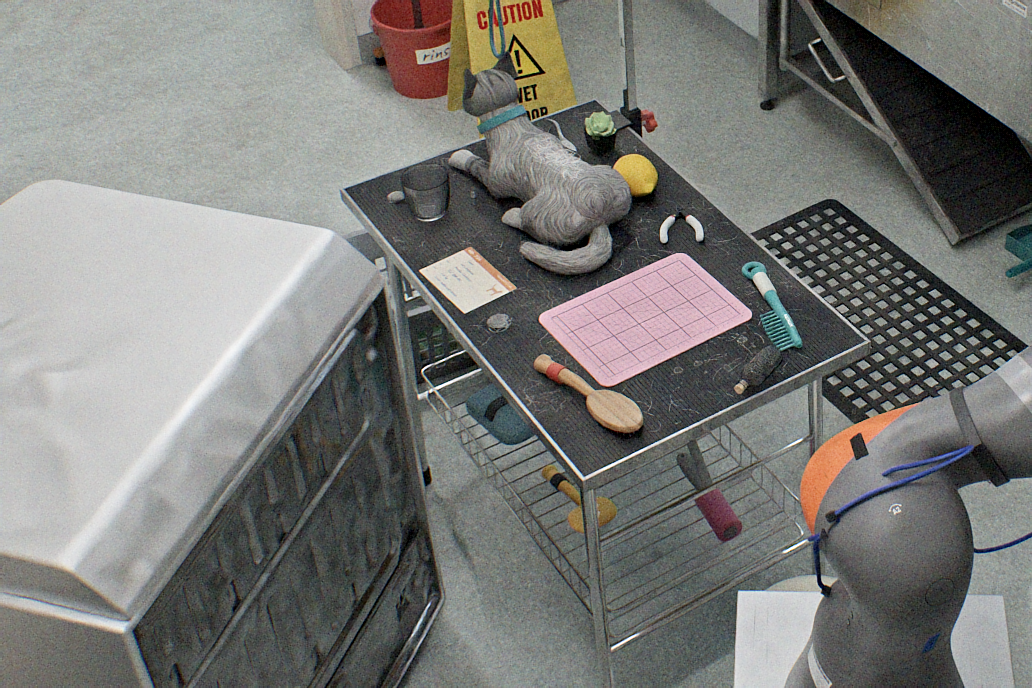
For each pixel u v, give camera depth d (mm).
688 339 2628
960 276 3992
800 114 4557
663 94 4626
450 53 4350
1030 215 4199
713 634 3104
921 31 3753
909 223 4161
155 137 4401
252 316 2367
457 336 2650
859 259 4028
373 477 2697
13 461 2126
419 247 2810
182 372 2269
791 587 2728
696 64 4759
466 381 3301
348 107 4538
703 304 2699
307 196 4200
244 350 2318
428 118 4502
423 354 3638
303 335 2402
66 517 2050
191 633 2199
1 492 2082
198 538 2159
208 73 4665
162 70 4672
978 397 1814
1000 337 3804
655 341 2622
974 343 3794
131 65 4691
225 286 2420
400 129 4456
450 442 3500
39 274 2434
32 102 4525
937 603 1769
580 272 2749
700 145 4424
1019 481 3442
